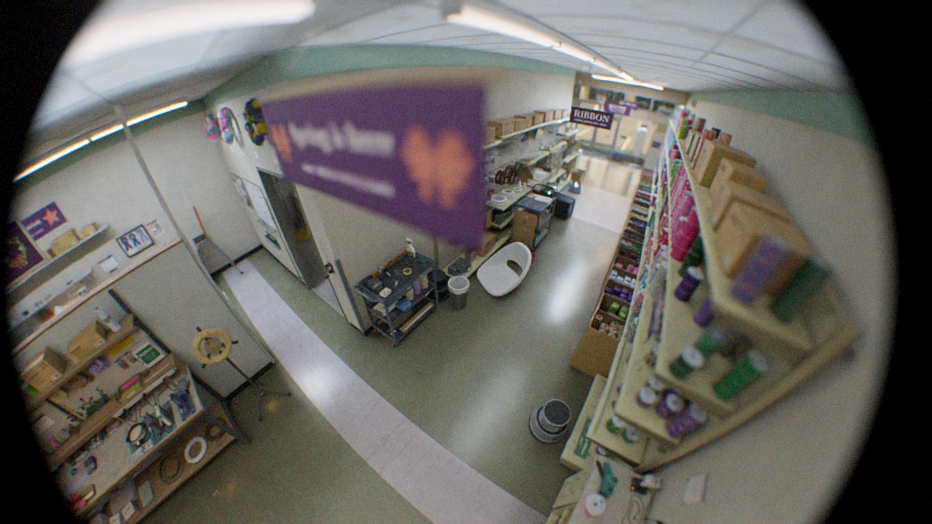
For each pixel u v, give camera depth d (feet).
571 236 17.302
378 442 8.069
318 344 11.141
